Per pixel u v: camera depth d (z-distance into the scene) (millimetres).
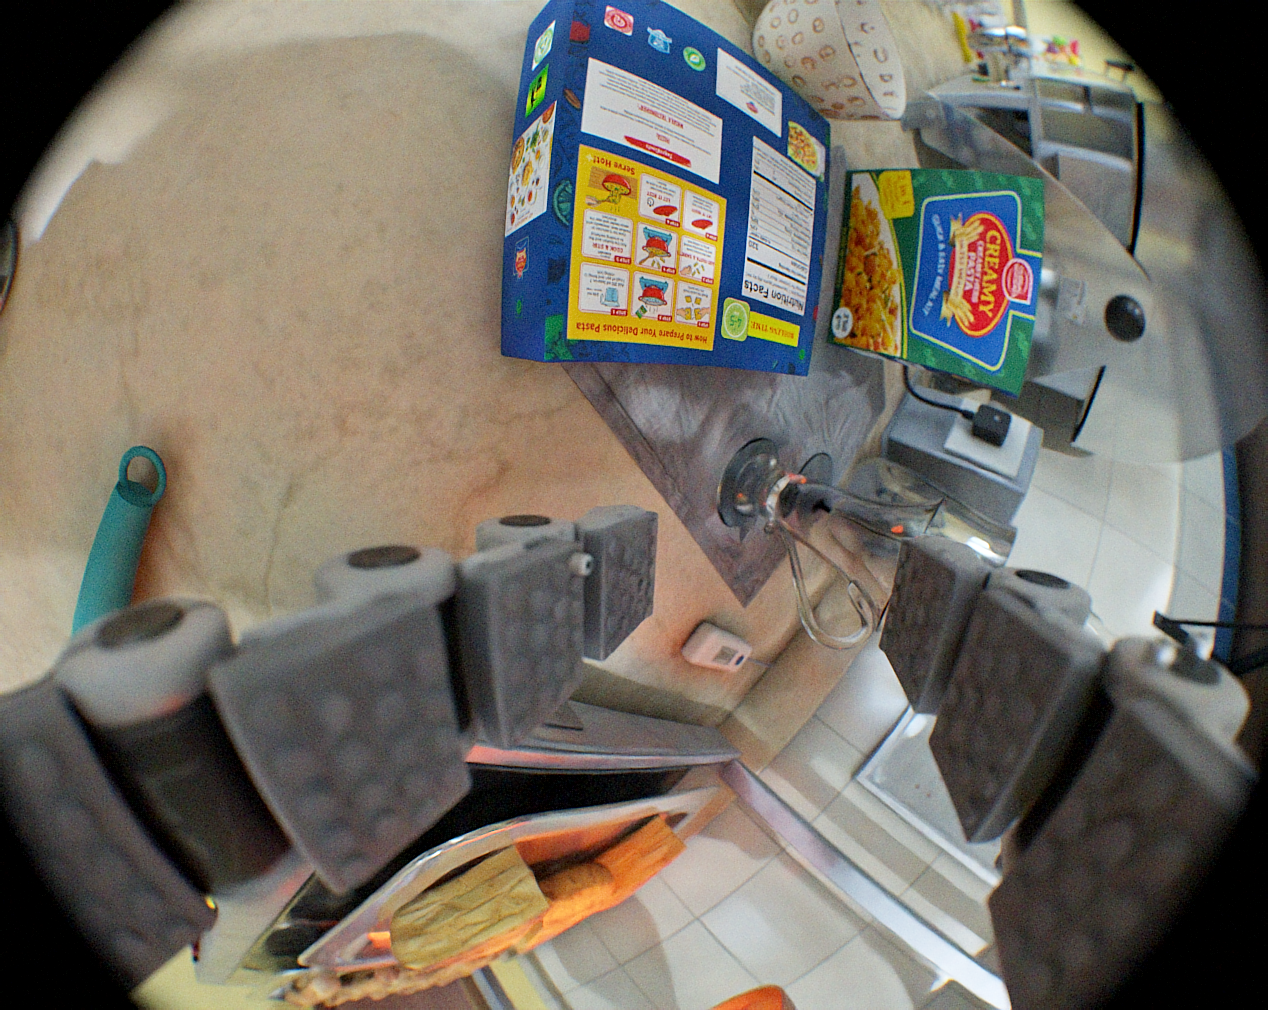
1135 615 199
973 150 152
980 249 121
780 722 398
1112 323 145
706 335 116
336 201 66
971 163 164
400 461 114
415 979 152
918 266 155
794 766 383
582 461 157
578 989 298
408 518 123
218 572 85
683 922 322
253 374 74
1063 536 306
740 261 110
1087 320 175
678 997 252
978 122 125
